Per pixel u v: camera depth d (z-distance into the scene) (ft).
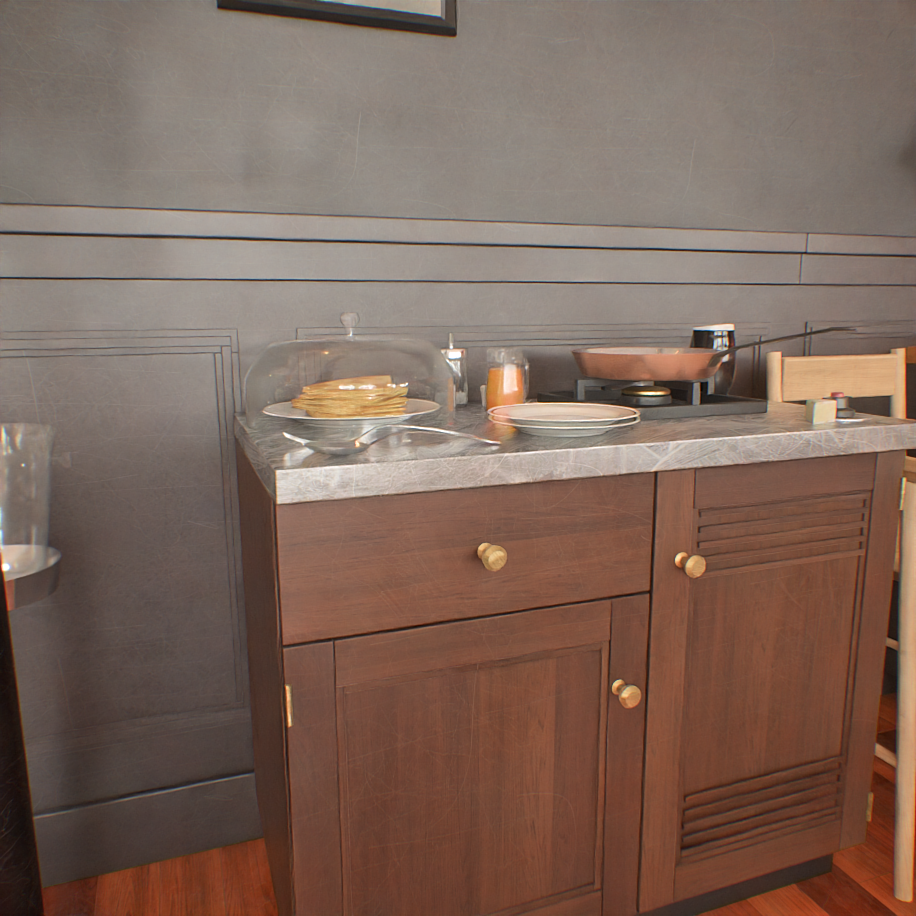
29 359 4.005
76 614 4.299
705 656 3.678
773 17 5.173
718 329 4.641
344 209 4.424
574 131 4.824
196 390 4.315
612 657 3.461
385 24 4.280
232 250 4.217
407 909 3.343
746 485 3.557
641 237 5.018
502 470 3.021
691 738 3.736
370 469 2.835
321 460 2.877
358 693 3.087
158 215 4.021
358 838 3.200
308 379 4.493
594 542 3.324
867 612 3.971
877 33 5.485
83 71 3.870
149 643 4.464
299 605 2.916
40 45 3.789
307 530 2.877
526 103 4.687
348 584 2.969
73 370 4.085
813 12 5.273
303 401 3.790
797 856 4.105
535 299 4.928
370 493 2.851
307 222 4.284
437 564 3.085
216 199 4.182
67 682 4.345
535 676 3.364
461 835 3.373
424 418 4.018
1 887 2.019
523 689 3.355
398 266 4.548
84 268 3.986
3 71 3.755
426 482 2.920
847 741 4.101
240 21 4.074
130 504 4.298
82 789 4.475
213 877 4.522
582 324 5.061
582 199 4.922
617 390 4.812
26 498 4.112
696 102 5.083
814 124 5.433
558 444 3.193
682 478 3.426
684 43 4.981
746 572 3.676
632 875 3.725
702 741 3.764
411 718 3.189
